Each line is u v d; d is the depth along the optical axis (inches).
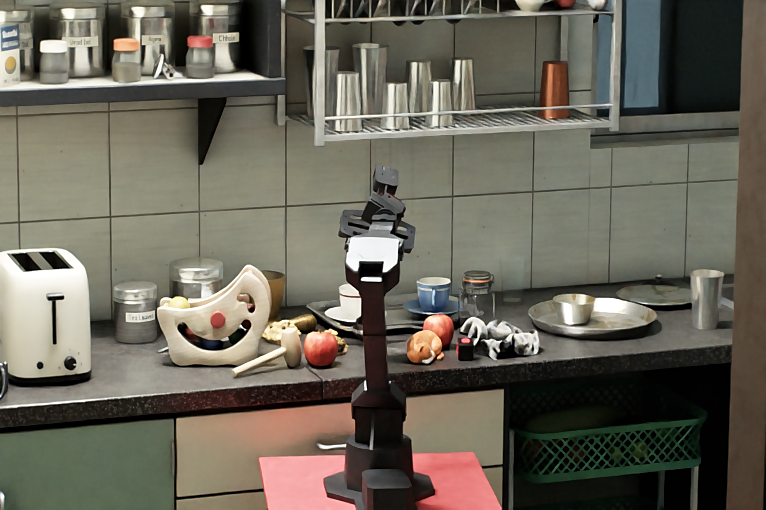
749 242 102.77
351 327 188.95
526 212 205.98
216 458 175.34
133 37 186.46
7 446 169.65
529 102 204.32
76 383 175.08
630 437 197.13
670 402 200.73
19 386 174.12
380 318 160.57
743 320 103.68
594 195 207.98
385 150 200.45
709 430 200.18
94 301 193.84
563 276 208.26
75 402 170.38
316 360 179.67
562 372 183.57
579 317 193.55
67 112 190.42
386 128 189.43
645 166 209.23
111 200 192.90
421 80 195.38
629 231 209.77
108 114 191.61
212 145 195.09
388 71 199.35
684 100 213.18
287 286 199.45
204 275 188.37
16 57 180.77
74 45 184.60
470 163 203.36
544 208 206.51
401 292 203.15
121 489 173.18
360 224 175.39
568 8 195.09
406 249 176.05
